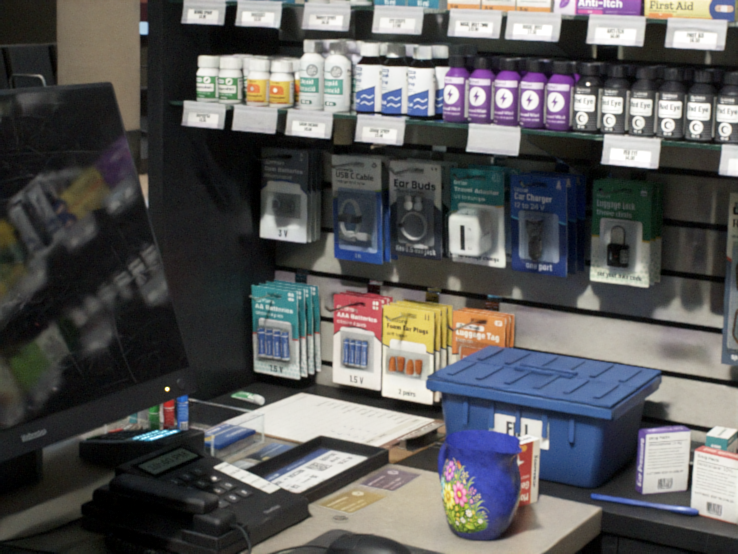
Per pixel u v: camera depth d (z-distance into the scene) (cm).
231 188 250.8
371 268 254.9
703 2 190.8
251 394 251.3
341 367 254.9
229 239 252.0
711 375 227.7
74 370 162.7
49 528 192.1
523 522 198.7
